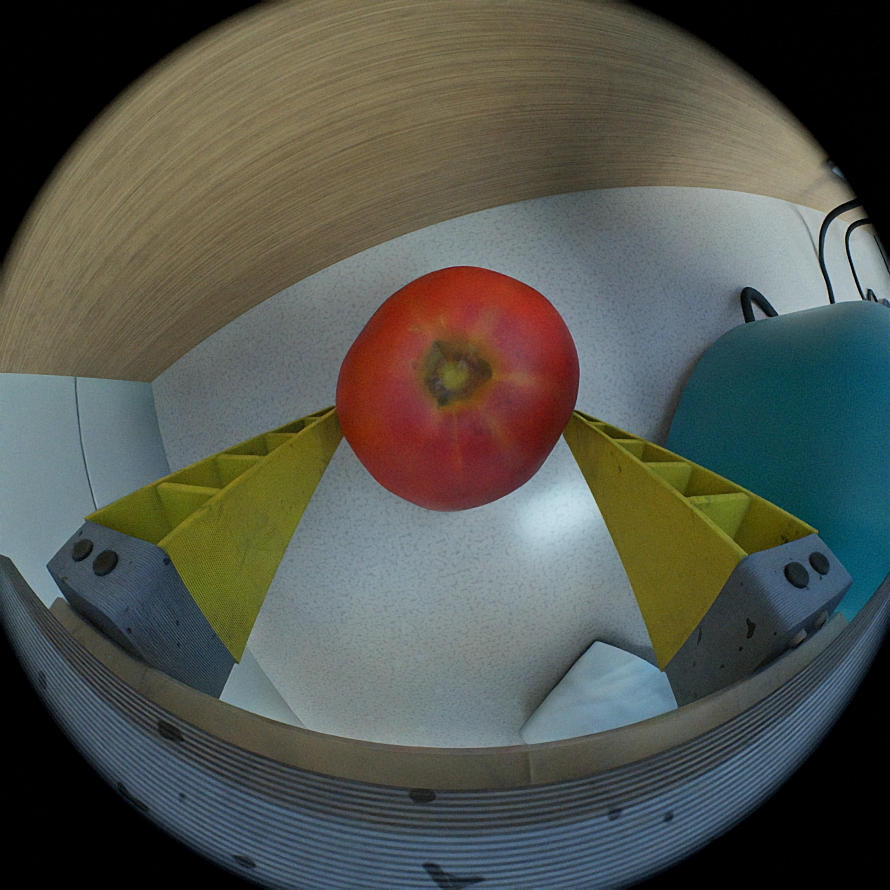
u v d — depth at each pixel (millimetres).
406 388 70
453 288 69
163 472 149
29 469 54
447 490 76
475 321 68
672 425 107
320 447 81
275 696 156
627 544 57
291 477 65
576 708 106
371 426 72
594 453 76
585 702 107
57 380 77
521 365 68
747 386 71
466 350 70
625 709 101
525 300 69
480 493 78
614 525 63
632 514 56
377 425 72
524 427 71
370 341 74
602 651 117
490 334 67
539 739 103
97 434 103
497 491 80
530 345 68
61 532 67
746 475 65
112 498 105
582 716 103
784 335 61
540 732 106
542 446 76
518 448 72
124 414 126
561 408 74
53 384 74
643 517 52
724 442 76
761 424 62
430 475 73
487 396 70
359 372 73
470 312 68
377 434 72
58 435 76
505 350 68
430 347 71
